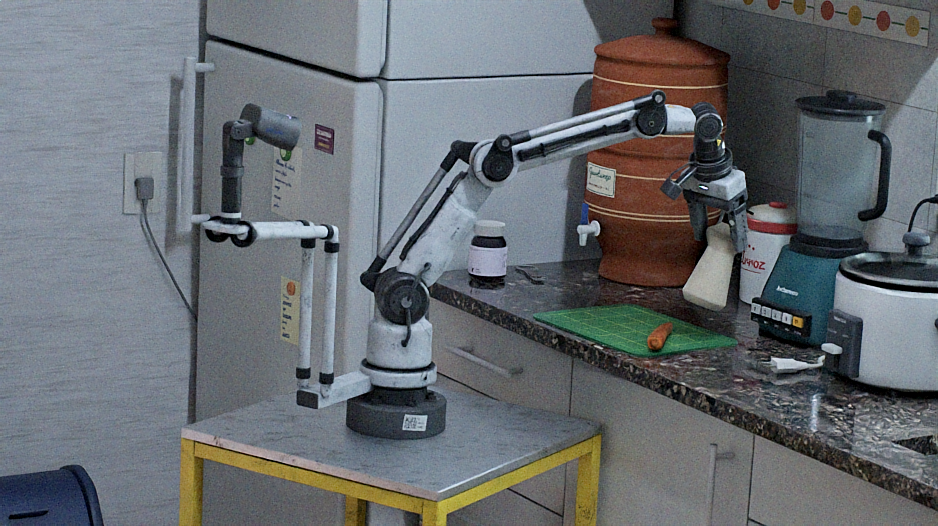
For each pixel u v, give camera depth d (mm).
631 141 4234
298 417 3830
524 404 4107
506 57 4394
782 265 3968
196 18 4772
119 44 4695
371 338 3758
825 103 3903
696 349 3876
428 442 3731
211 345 4816
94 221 4745
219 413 4806
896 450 3365
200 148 4836
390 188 4320
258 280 4618
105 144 4723
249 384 4683
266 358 4612
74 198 4711
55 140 4665
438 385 4346
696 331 3988
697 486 3705
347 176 4291
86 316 4778
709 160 3809
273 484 4625
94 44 4667
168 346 4890
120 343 4830
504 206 4460
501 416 3896
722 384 3672
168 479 4953
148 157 4768
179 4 4745
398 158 4316
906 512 3300
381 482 3543
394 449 3685
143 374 4872
